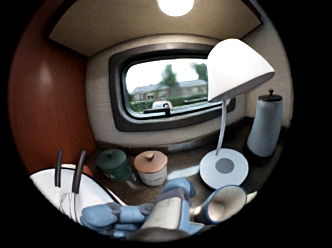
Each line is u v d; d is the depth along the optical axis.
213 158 0.153
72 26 0.092
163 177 0.138
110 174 0.133
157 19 0.191
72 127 0.211
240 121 0.224
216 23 0.142
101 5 0.081
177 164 0.207
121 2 0.095
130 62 0.336
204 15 0.128
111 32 0.218
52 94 0.130
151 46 0.285
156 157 0.177
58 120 0.146
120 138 0.320
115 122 0.310
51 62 0.107
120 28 0.211
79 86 0.291
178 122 0.281
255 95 0.149
